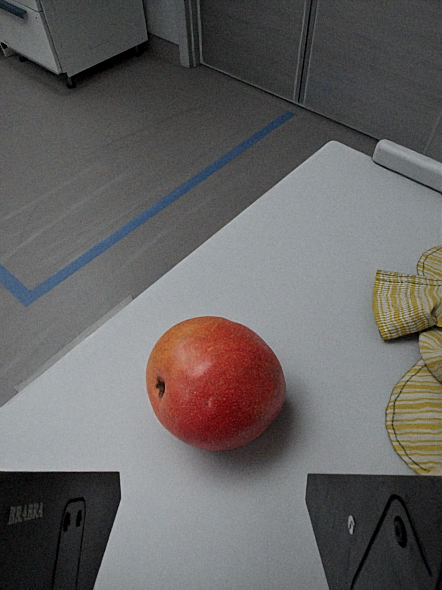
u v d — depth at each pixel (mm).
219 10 2177
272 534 226
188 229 1705
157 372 220
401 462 247
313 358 287
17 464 249
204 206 1783
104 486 122
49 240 1680
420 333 289
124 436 258
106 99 2291
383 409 266
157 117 2182
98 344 296
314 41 1936
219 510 233
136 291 1525
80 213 1769
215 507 234
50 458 251
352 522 95
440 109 1750
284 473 244
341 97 2018
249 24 2109
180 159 1974
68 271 1584
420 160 377
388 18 1671
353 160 413
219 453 251
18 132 2121
